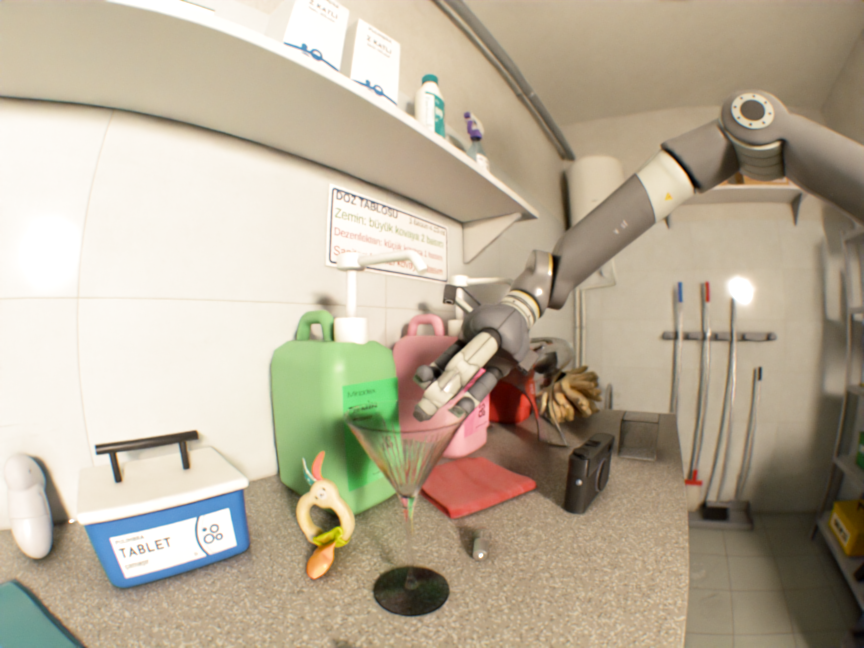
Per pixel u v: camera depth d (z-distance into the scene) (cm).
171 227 39.5
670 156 34.2
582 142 203.1
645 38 109.6
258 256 51.9
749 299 147.2
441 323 71.5
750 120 24.0
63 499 24.3
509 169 134.5
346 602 25.6
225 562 28.4
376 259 42.4
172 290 40.5
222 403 47.1
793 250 126.3
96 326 31.3
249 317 51.1
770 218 134.0
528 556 32.8
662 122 168.3
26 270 21.7
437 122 68.7
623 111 178.8
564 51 133.8
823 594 51.7
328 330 48.5
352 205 67.6
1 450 17.1
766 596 72.8
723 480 142.8
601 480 43.6
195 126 39.9
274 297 54.8
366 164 62.3
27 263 21.7
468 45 108.7
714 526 137.6
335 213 64.2
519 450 67.5
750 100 23.5
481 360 39.3
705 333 163.1
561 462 59.6
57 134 21.5
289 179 55.6
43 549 15.2
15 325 20.7
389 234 77.0
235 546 29.9
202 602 21.4
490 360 47.3
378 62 50.1
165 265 39.4
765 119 22.3
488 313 42.6
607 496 44.6
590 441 47.6
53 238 24.7
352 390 41.5
